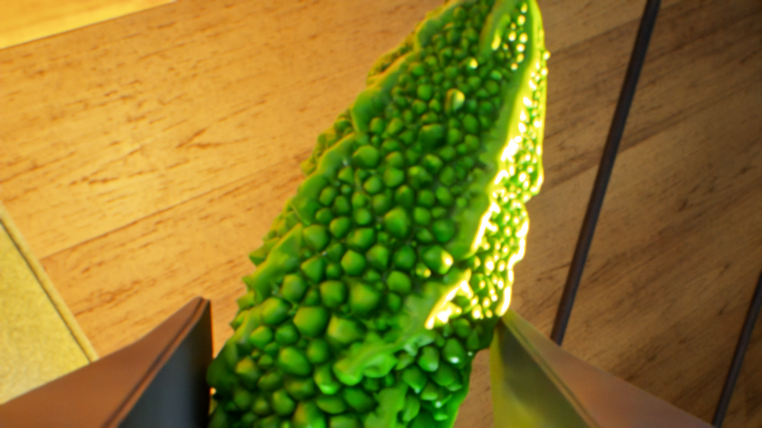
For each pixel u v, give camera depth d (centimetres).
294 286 13.3
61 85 80.5
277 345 13.5
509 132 13.8
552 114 124.1
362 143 13.5
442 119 13.4
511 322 14.8
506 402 14.8
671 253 154.3
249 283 14.7
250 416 13.6
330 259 13.3
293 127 97.6
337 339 12.7
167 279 93.1
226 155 93.3
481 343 15.1
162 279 92.8
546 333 138.0
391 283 13.2
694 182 152.4
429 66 13.7
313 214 13.5
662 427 10.8
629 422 10.8
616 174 137.6
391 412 13.5
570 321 141.1
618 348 152.3
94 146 84.1
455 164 13.5
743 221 167.1
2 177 79.6
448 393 14.5
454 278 13.6
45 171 81.8
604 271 143.1
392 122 13.4
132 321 92.0
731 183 160.3
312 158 15.0
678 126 144.5
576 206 133.6
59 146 82.0
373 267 13.3
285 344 13.4
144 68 85.0
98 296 88.8
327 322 13.3
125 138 85.8
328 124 100.4
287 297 13.3
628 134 136.6
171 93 87.4
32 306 43.9
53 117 80.9
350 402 13.3
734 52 148.7
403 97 13.6
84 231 85.9
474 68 13.6
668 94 140.2
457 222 13.5
